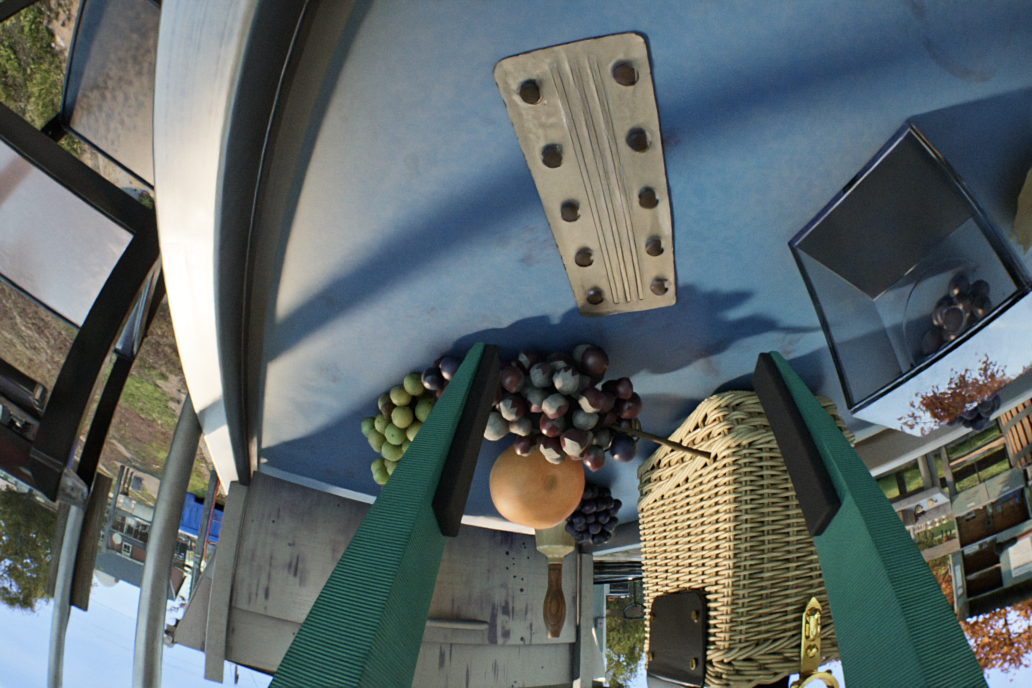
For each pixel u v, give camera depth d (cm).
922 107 9.2
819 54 9.0
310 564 44.5
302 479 49.2
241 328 21.8
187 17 5.7
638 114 11.8
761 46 9.3
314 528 46.9
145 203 112.9
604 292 19.0
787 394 5.7
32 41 44.7
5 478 452.6
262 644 36.7
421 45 10.1
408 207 15.3
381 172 13.9
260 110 10.2
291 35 9.1
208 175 9.7
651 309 19.9
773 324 20.3
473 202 15.1
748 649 17.7
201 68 6.9
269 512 44.5
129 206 43.1
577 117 12.1
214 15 5.9
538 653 55.4
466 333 21.9
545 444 20.9
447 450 5.2
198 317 15.6
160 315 171.1
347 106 11.6
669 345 22.3
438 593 51.8
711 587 21.2
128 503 569.3
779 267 16.9
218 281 13.9
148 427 328.6
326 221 15.7
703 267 17.4
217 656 31.7
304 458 41.4
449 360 22.0
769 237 15.6
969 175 10.7
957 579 227.4
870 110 10.0
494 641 52.3
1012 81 6.6
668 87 11.0
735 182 13.6
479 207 15.3
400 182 14.3
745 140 12.2
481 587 55.5
